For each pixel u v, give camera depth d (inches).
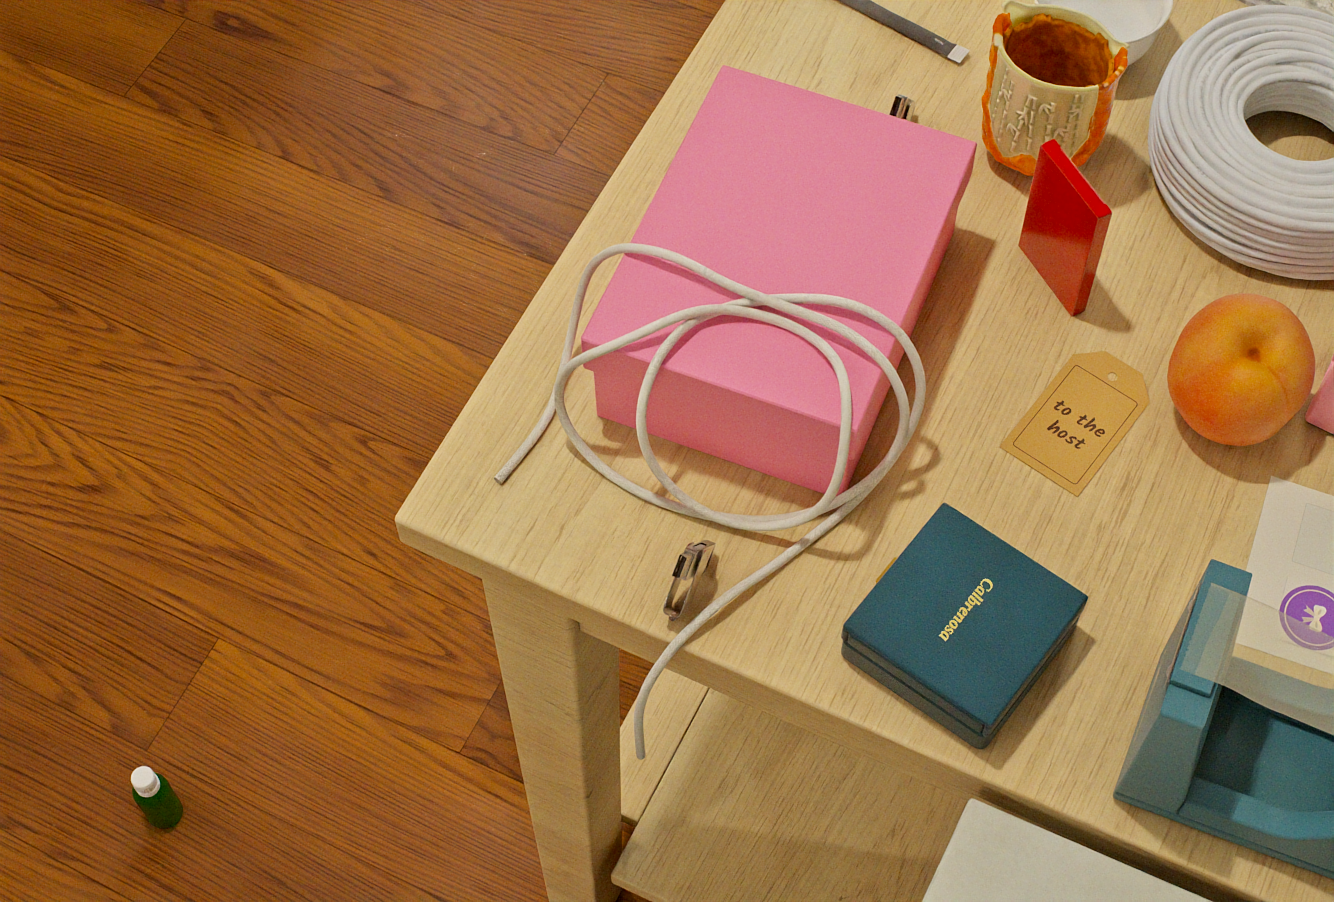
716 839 62.98
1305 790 38.51
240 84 86.52
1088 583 41.40
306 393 78.48
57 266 81.82
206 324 80.20
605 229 46.11
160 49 87.68
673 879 62.34
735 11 49.41
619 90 85.88
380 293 80.79
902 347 43.67
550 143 84.48
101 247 82.25
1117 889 38.09
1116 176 46.69
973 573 39.99
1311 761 38.81
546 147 84.38
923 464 42.89
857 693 40.27
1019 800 39.35
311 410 78.08
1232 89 45.33
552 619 46.15
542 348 44.51
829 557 41.81
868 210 42.36
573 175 83.61
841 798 63.59
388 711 71.71
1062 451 42.96
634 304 41.25
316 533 75.37
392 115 85.43
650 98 85.63
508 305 80.38
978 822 38.85
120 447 77.40
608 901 66.58
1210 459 42.83
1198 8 49.35
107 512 75.96
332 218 82.73
